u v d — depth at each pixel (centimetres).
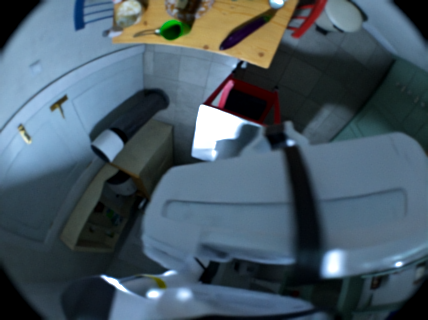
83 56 54.5
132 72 115.6
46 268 41.8
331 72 82.9
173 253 8.4
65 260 74.7
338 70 78.4
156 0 27.6
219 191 8.8
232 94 100.5
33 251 34.4
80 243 92.2
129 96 132.0
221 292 5.6
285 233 5.2
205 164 11.6
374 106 70.5
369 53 50.5
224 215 7.7
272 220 6.1
